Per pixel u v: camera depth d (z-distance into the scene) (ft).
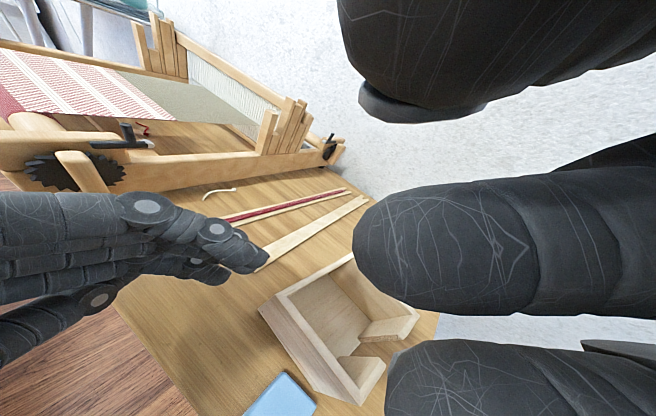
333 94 1.547
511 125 1.084
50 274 0.333
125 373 1.854
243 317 0.669
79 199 0.214
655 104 0.820
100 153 0.604
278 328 0.614
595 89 0.882
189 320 0.607
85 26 2.026
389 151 1.520
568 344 1.476
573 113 0.948
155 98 1.019
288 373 0.605
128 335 2.045
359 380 0.477
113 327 2.046
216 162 0.926
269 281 0.799
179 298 0.639
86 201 0.217
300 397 0.549
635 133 0.880
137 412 1.721
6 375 1.609
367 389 0.450
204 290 0.684
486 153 1.202
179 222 0.283
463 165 1.297
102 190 0.619
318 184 1.536
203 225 0.309
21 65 0.788
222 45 1.917
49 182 0.564
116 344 1.967
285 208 1.149
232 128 1.429
